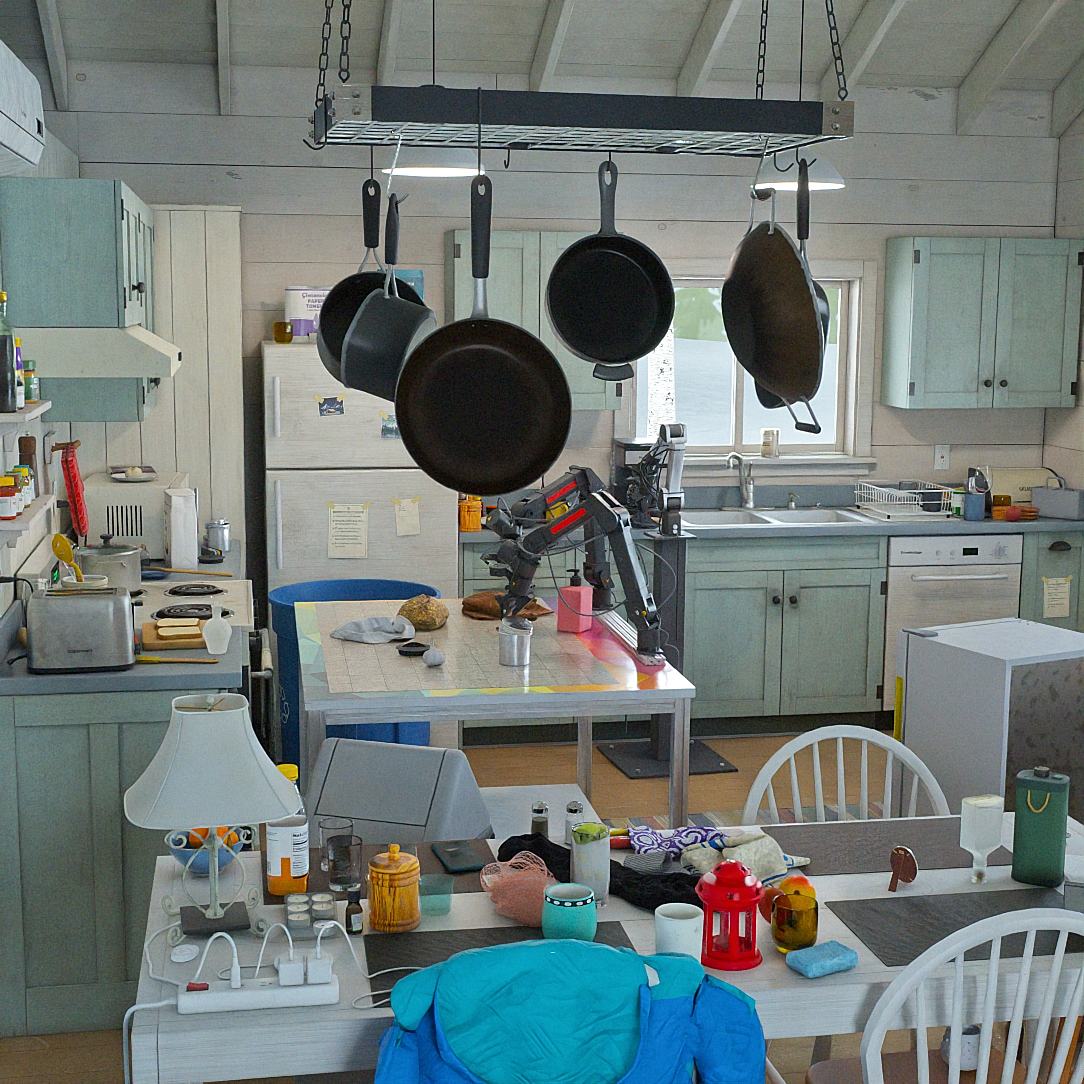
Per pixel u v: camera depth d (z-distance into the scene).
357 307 2.878
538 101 2.428
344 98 2.364
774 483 7.383
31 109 3.481
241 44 6.585
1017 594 7.007
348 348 2.566
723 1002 2.512
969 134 7.315
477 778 6.330
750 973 2.683
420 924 2.882
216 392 6.189
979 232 7.385
